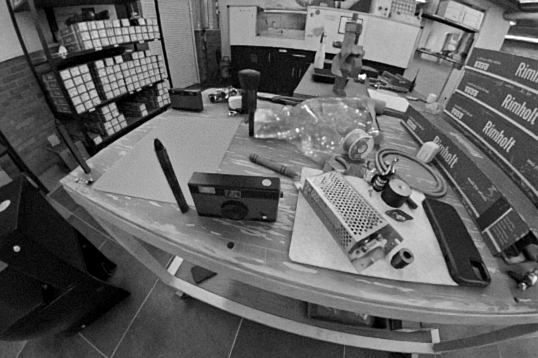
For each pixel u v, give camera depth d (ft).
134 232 0.843
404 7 6.314
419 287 0.555
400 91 2.994
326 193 0.804
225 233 0.733
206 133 1.372
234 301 2.084
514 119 0.767
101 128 5.000
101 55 5.520
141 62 5.525
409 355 1.701
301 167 1.102
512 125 0.783
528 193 0.635
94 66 4.093
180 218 0.773
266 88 9.966
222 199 0.690
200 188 0.670
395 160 0.807
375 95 2.537
